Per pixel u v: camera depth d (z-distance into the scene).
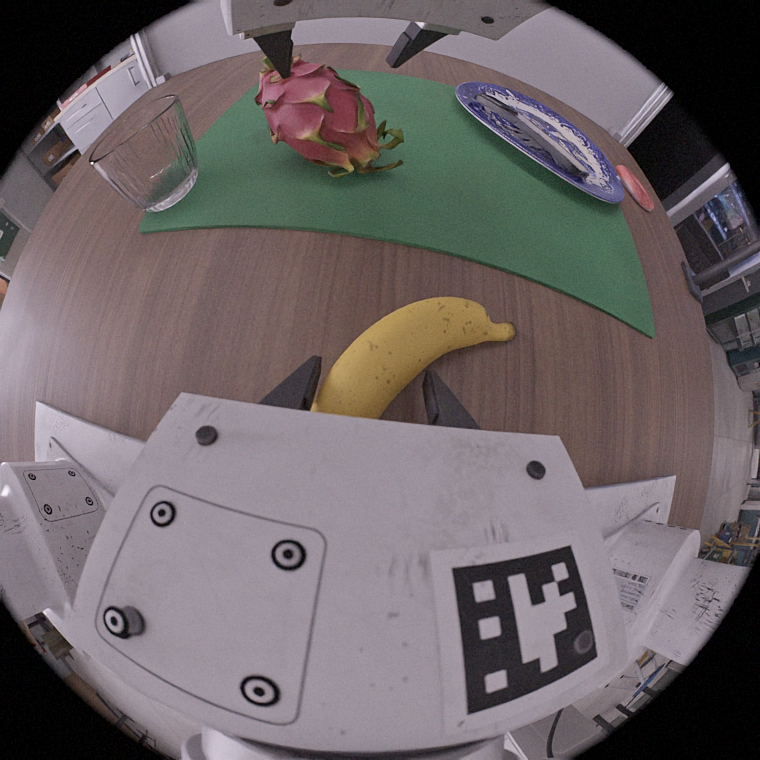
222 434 0.066
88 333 0.154
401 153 0.188
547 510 0.058
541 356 0.175
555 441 0.079
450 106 0.211
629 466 0.171
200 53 0.192
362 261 0.175
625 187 0.231
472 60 0.263
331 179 0.179
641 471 0.171
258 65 0.226
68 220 0.166
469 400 0.167
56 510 0.079
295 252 0.173
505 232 0.183
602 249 0.194
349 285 0.172
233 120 0.189
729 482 1.055
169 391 0.155
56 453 0.125
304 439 0.070
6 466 0.056
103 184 0.175
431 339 0.134
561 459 0.073
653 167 0.404
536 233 0.186
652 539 0.112
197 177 0.174
